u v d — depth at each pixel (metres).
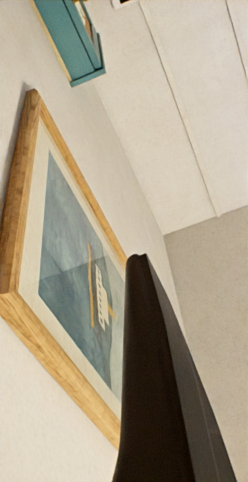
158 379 0.051
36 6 0.974
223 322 1.464
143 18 1.368
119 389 0.614
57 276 0.542
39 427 0.389
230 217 1.792
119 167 1.376
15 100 0.642
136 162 1.659
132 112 1.545
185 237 1.806
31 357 0.422
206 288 1.588
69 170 0.761
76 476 0.420
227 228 1.755
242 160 1.688
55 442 0.406
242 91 1.530
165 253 1.732
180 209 1.796
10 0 0.813
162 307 0.061
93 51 1.042
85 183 0.790
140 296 0.061
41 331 0.415
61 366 0.438
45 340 0.419
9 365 0.379
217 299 1.537
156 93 1.512
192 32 1.403
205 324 1.484
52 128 0.721
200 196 1.768
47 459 0.382
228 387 1.302
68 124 0.915
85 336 0.561
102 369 0.578
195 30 1.400
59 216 0.630
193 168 1.692
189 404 0.054
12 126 0.593
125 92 1.501
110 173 1.186
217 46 1.434
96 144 1.139
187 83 1.499
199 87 1.510
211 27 1.398
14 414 0.359
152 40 1.409
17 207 0.469
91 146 1.067
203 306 1.538
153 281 0.063
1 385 0.357
